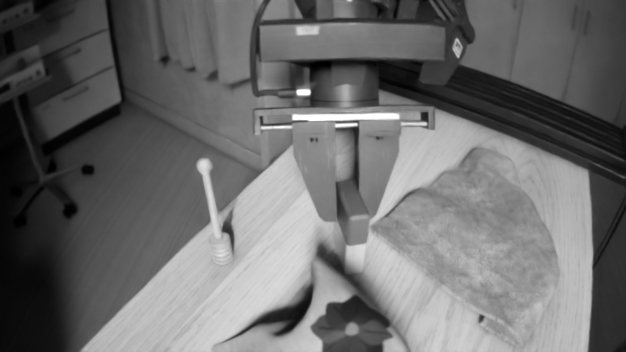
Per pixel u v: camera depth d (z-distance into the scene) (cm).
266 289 35.7
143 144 213.1
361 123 33.2
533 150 54.2
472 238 38.2
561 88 221.0
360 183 35.0
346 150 53.0
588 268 36.2
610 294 129.9
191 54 162.2
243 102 177.3
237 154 196.6
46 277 135.9
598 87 202.5
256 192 46.3
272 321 30.0
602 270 140.5
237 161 199.4
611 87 196.0
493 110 56.6
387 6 32.6
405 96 65.0
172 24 156.1
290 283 36.3
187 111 211.5
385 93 66.5
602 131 51.9
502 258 35.9
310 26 25.3
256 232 41.3
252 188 46.8
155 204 174.1
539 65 224.4
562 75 216.5
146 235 158.8
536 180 48.5
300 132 33.2
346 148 53.4
